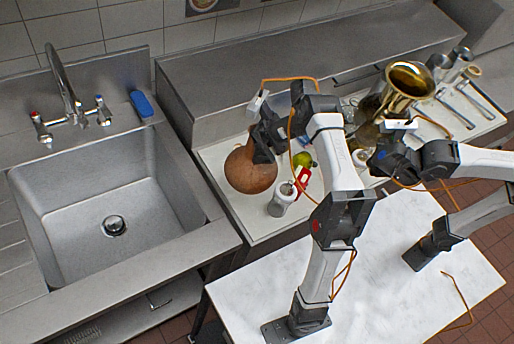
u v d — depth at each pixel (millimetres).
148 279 1010
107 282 988
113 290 981
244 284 1007
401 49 1462
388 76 1052
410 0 1658
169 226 1424
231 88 1208
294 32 1404
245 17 1281
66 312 936
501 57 1808
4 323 902
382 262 1109
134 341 1736
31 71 1032
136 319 1592
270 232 1140
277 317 978
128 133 1240
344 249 722
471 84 1687
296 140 1326
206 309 1168
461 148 785
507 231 2414
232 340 939
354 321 1007
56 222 1359
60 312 934
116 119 1252
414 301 1064
